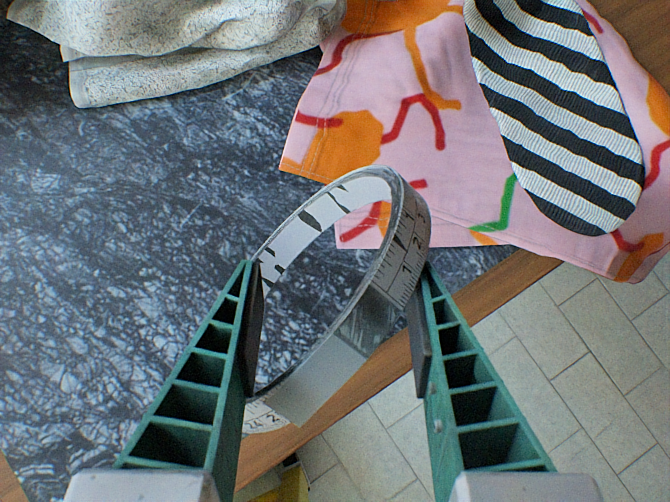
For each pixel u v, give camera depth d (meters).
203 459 0.119
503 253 0.306
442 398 0.117
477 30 0.313
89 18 0.274
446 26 0.310
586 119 0.316
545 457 0.106
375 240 0.301
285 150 0.302
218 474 0.109
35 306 0.288
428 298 0.141
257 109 0.315
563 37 0.320
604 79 0.315
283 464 0.933
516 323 1.060
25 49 0.315
